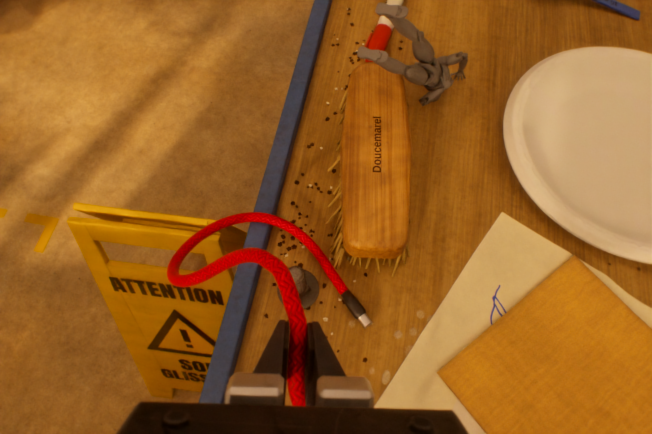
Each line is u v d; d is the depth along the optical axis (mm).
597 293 355
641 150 415
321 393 132
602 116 431
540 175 381
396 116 363
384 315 352
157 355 887
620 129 425
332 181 401
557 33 479
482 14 490
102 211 603
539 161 401
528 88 418
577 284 359
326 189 397
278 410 120
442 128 426
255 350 339
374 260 370
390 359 338
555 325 345
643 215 388
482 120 431
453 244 377
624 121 429
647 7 497
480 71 456
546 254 373
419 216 387
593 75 443
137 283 691
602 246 359
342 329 347
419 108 436
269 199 379
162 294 708
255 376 137
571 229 365
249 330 345
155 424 110
